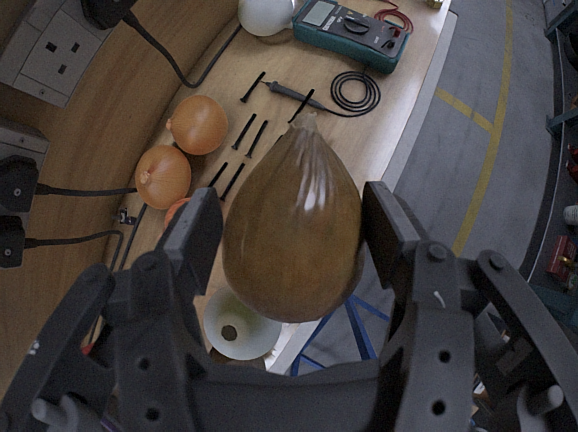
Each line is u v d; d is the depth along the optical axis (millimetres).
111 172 296
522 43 1038
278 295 79
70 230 257
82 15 109
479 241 1080
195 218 74
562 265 751
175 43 273
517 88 1055
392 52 262
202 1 257
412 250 63
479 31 1099
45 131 166
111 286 53
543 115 1018
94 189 277
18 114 125
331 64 311
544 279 845
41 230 206
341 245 79
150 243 333
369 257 1158
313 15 277
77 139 214
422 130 1147
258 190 83
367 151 301
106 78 209
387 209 73
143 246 335
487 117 1092
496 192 1074
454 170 1116
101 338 54
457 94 1122
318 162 82
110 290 52
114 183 312
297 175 80
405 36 264
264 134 318
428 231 1125
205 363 50
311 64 315
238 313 221
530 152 1038
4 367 144
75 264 286
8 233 116
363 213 94
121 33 188
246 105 323
